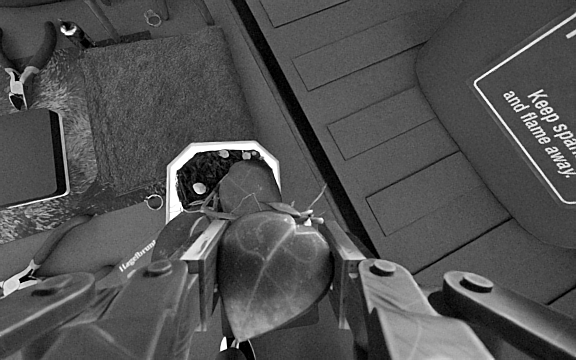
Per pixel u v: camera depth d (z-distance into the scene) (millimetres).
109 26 299
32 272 261
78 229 280
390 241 304
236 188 161
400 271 54
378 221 305
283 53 342
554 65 195
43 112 282
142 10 337
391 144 328
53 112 288
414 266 301
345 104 334
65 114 301
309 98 333
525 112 230
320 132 325
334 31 354
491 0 219
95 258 276
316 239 71
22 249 273
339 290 64
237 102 303
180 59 309
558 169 231
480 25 233
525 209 283
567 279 310
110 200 286
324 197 305
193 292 57
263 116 320
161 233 159
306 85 332
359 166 319
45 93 304
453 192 318
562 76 195
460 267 301
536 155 241
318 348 274
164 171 280
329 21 357
